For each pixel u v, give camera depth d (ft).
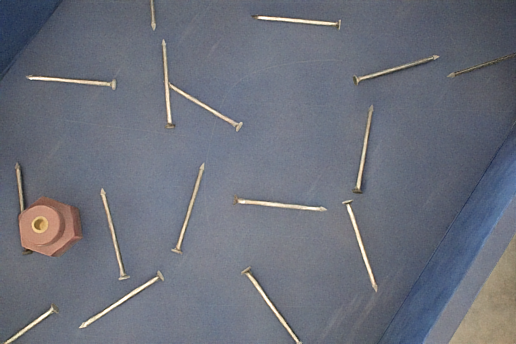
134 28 1.638
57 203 1.441
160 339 1.507
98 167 1.577
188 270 1.534
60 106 1.603
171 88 1.601
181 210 1.559
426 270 1.501
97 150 1.584
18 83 1.613
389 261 1.538
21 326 1.512
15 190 1.567
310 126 1.594
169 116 1.577
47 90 1.610
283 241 1.546
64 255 1.540
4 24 1.480
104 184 1.569
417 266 1.536
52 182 1.570
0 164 1.578
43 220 1.393
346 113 1.600
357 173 1.574
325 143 1.587
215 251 1.542
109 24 1.640
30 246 1.425
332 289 1.527
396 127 1.594
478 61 1.623
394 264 1.537
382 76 1.616
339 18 1.643
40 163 1.578
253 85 1.612
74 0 1.651
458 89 1.611
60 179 1.571
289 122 1.596
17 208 1.559
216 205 1.561
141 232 1.550
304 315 1.516
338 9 1.647
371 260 1.538
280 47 1.629
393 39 1.633
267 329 1.511
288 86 1.612
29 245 1.425
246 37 1.634
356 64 1.622
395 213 1.558
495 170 1.488
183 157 1.581
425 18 1.643
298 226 1.552
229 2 1.650
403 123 1.596
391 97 1.607
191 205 1.545
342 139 1.589
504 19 1.642
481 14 1.645
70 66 1.620
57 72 1.618
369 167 1.577
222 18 1.642
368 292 1.526
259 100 1.606
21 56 1.625
